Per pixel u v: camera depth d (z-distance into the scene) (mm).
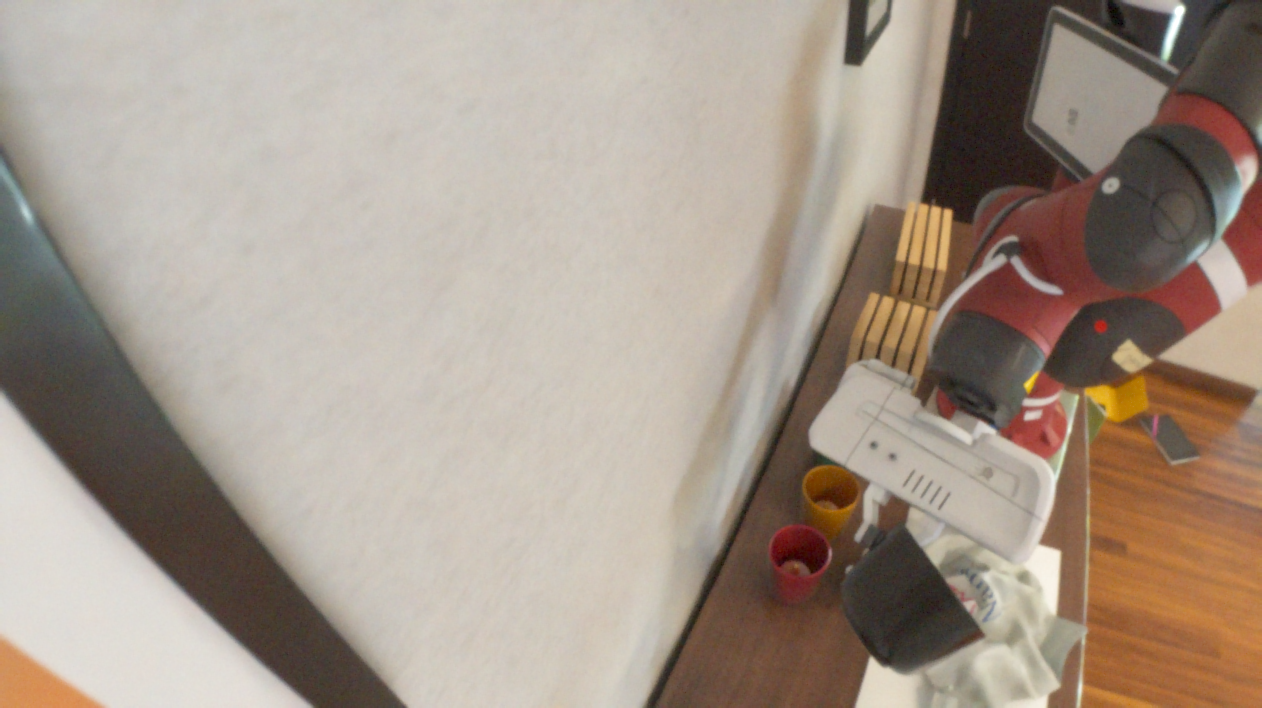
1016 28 2042
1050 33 656
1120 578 1635
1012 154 2350
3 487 90
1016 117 2251
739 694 680
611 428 387
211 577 131
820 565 790
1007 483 438
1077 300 422
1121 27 576
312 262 164
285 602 155
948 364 470
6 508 91
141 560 120
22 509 94
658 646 664
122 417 105
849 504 852
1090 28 582
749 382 707
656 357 424
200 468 124
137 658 122
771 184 577
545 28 224
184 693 135
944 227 1184
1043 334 448
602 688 520
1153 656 1452
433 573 255
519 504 308
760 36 444
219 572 133
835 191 928
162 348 130
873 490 499
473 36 193
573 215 282
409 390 215
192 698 138
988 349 453
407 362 211
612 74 277
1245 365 2002
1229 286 473
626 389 392
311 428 179
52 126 94
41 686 100
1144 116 527
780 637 725
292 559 182
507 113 221
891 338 959
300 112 146
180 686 134
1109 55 561
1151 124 348
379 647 232
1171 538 1702
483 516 281
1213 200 316
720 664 707
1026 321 446
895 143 1753
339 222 169
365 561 215
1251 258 455
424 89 182
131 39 102
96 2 93
